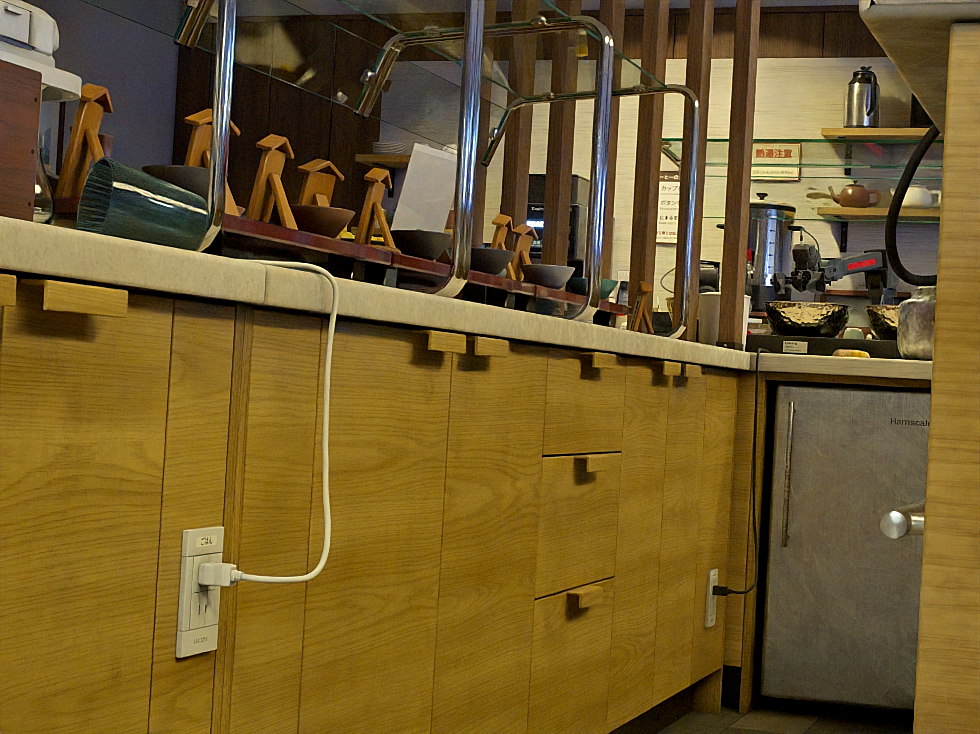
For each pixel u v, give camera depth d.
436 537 2.323
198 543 1.718
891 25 0.562
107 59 7.514
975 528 0.542
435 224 3.275
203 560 1.729
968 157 0.547
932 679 0.545
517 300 3.221
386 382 2.145
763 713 4.023
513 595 2.623
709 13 4.009
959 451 0.545
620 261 7.324
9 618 1.447
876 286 5.394
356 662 2.101
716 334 4.058
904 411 3.925
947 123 0.549
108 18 7.507
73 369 1.517
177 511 1.693
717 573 3.869
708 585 3.810
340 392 2.024
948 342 0.547
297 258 2.529
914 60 0.616
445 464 2.345
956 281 0.547
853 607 3.948
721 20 7.223
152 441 1.644
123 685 1.616
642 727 3.598
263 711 1.881
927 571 0.547
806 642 3.980
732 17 7.208
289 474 1.912
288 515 1.914
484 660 2.518
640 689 3.332
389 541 2.177
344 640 2.066
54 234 1.437
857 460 3.956
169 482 1.676
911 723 4.002
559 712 2.863
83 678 1.554
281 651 1.914
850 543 3.955
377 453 2.130
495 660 2.562
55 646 1.511
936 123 0.749
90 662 1.563
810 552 3.984
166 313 1.656
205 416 1.734
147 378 1.630
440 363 2.307
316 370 1.962
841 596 3.957
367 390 2.094
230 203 2.209
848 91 6.868
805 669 3.979
